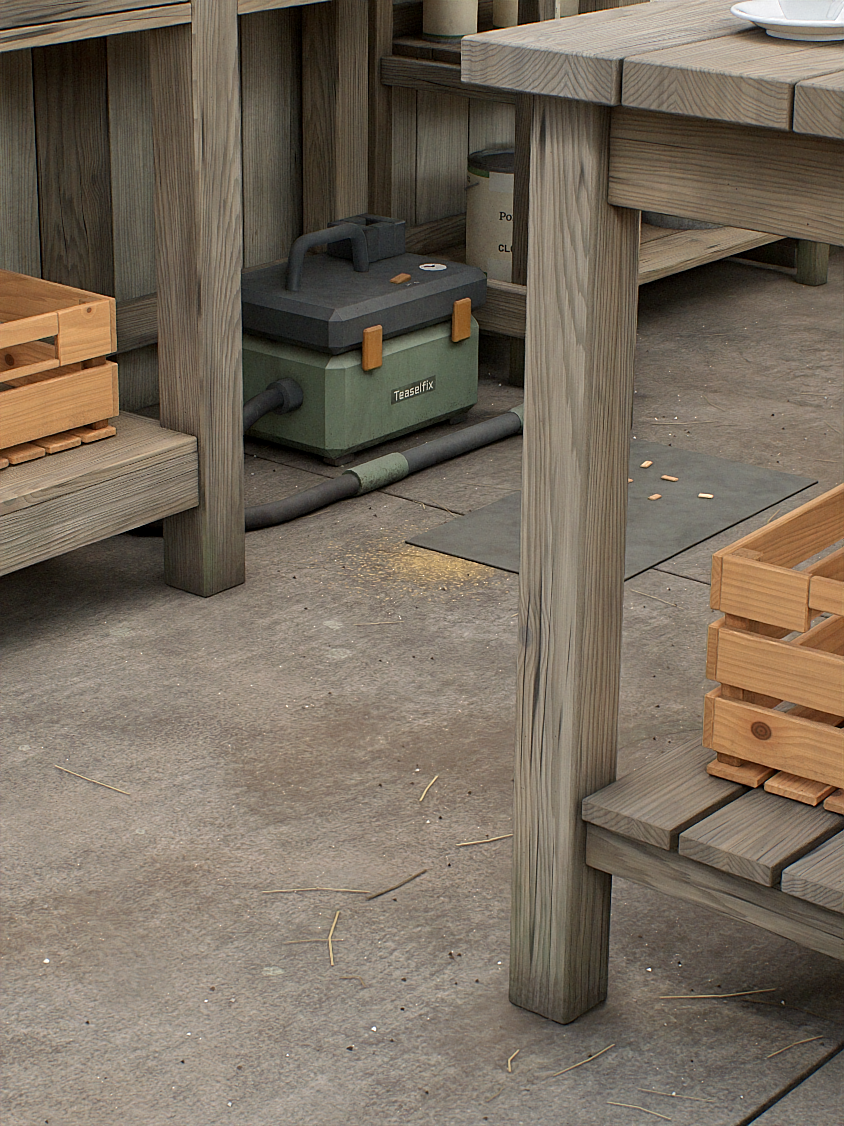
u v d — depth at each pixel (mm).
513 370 3958
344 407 3532
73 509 2890
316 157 3918
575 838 2104
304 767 2647
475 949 2290
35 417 2913
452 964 2264
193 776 2624
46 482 2861
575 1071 2100
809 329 4298
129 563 3208
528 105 3801
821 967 2267
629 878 2095
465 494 3473
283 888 2396
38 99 3523
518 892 2156
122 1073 2090
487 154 4082
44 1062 2105
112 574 3171
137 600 3089
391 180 4066
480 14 4187
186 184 2925
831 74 1747
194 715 2769
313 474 3547
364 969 2254
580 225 1925
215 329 2996
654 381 3996
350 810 2553
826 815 2060
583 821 2107
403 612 3061
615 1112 2043
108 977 2236
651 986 2232
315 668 2896
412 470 3530
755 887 2012
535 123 1927
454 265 3722
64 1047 2127
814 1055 2128
